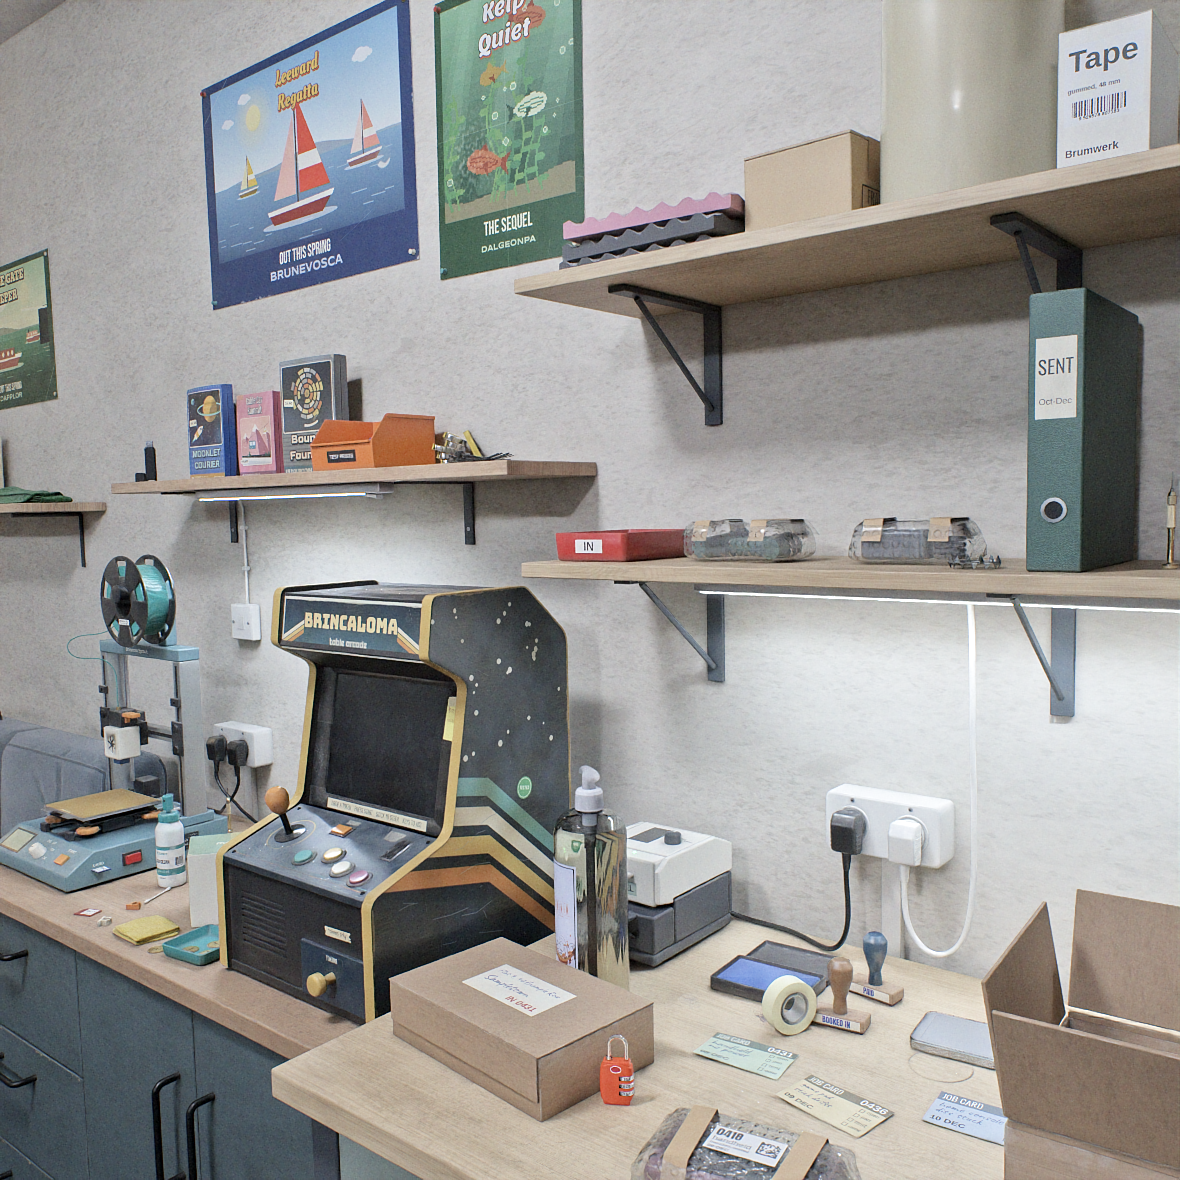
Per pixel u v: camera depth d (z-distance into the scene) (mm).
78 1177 1682
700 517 1463
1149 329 1102
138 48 2249
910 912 1316
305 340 1974
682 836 1380
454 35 1677
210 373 2176
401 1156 956
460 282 1714
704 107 1409
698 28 1406
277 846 1423
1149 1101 654
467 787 1357
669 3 1431
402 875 1281
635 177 1487
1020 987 791
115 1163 1598
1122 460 1052
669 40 1435
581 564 1273
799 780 1399
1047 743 1198
